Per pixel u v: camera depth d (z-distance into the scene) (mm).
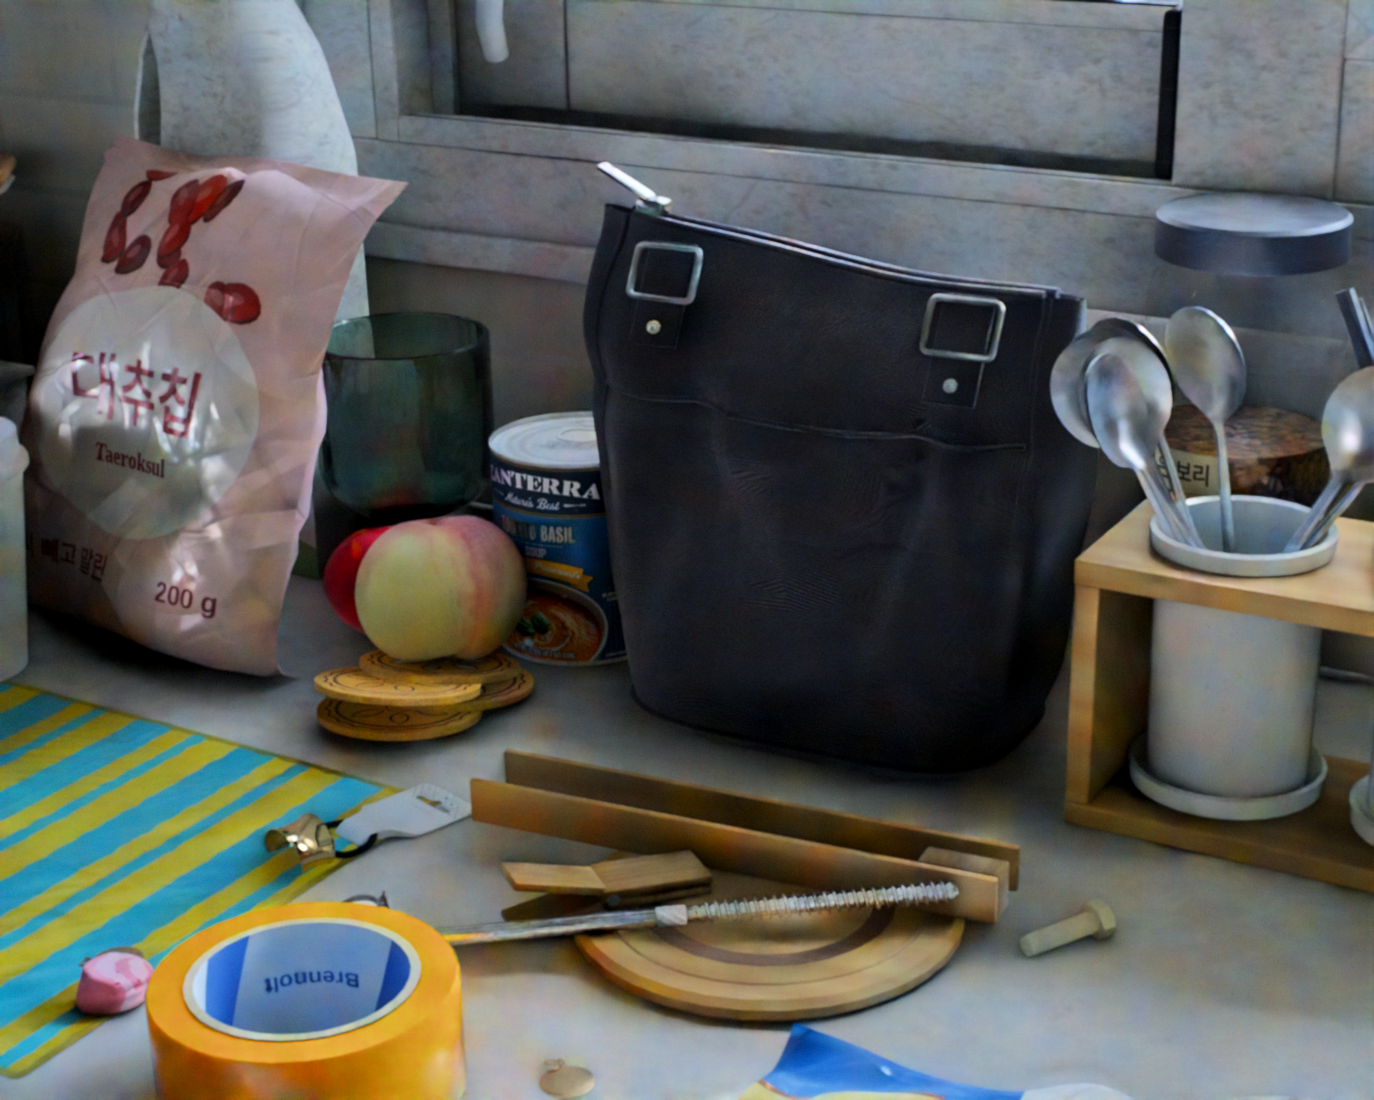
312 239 1158
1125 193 1136
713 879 959
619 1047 861
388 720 1109
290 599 1286
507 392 1381
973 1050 854
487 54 1355
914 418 1016
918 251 1206
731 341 1050
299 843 988
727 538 1063
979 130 1236
